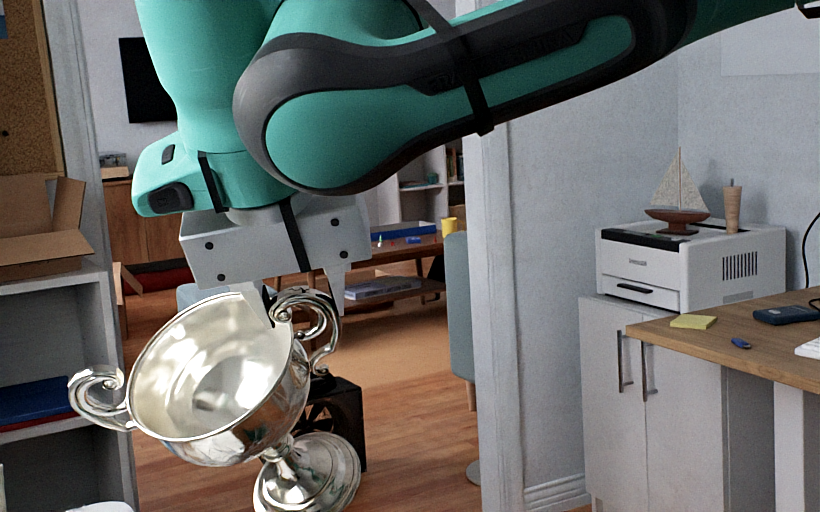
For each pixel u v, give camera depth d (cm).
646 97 309.4
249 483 351.0
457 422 395.5
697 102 308.1
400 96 57.7
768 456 262.2
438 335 520.5
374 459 364.3
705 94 304.9
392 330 536.1
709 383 255.1
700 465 262.5
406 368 468.5
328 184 60.7
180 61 66.4
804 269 282.8
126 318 565.5
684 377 262.6
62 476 242.1
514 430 301.9
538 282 300.8
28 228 228.7
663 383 269.8
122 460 220.0
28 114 230.0
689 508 268.6
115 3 672.0
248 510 329.9
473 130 59.5
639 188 313.0
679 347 217.5
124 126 684.5
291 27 60.6
